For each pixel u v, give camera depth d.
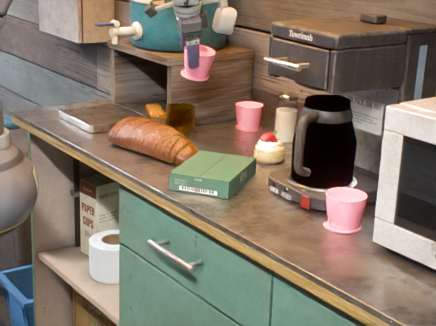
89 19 2.931
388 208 1.422
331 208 1.530
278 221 1.585
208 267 1.657
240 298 1.579
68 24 2.974
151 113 2.331
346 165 1.666
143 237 1.866
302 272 1.376
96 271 2.311
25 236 2.955
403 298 1.286
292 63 1.559
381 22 1.667
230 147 2.071
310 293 1.402
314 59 1.561
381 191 1.429
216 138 2.149
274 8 2.247
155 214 1.804
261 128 2.263
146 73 2.492
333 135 1.640
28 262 2.998
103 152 1.993
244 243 1.503
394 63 1.606
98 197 2.394
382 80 1.601
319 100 1.724
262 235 1.513
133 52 2.292
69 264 2.422
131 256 1.929
